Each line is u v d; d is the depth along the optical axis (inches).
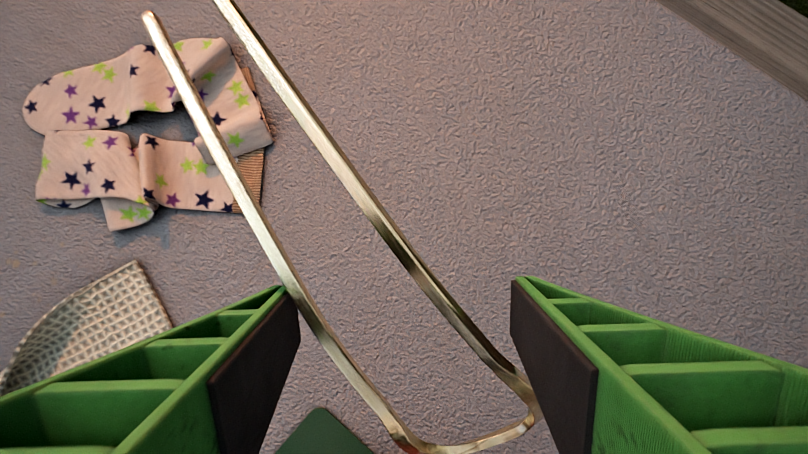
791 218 13.75
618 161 14.14
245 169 14.55
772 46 25.60
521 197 14.20
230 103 14.65
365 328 14.09
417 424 13.78
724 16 25.88
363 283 14.21
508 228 14.14
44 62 15.36
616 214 14.01
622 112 14.26
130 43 15.27
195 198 14.49
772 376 1.98
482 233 14.16
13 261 14.83
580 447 2.28
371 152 14.55
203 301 14.41
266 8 15.13
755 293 13.61
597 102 14.33
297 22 15.04
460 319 3.20
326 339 3.45
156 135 14.95
